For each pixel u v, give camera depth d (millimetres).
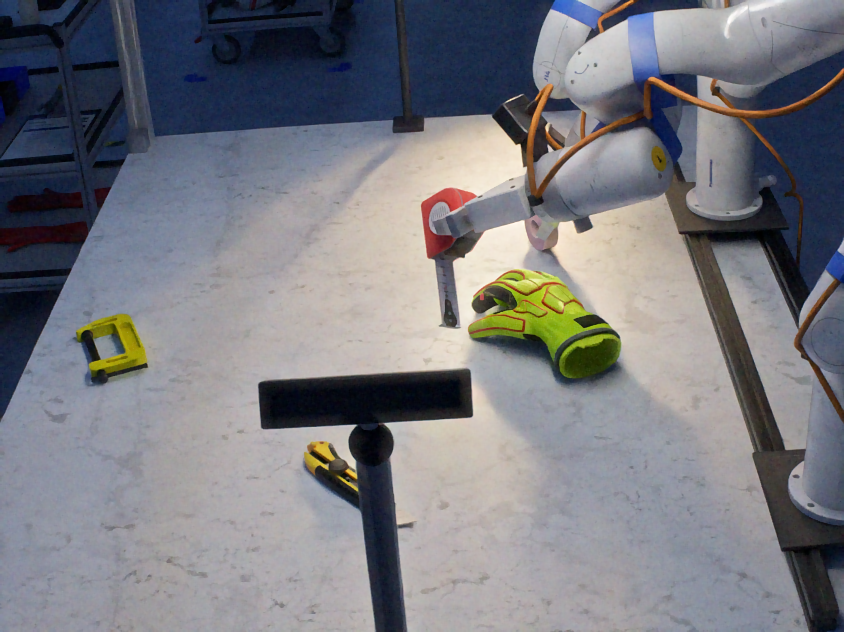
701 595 1426
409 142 2546
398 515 1576
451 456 1683
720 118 2034
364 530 834
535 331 1832
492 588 1465
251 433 1756
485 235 2193
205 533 1582
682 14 1282
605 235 2165
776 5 1224
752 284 1997
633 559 1488
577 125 1999
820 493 1460
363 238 2214
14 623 1457
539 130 1417
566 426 1720
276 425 785
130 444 1751
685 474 1613
